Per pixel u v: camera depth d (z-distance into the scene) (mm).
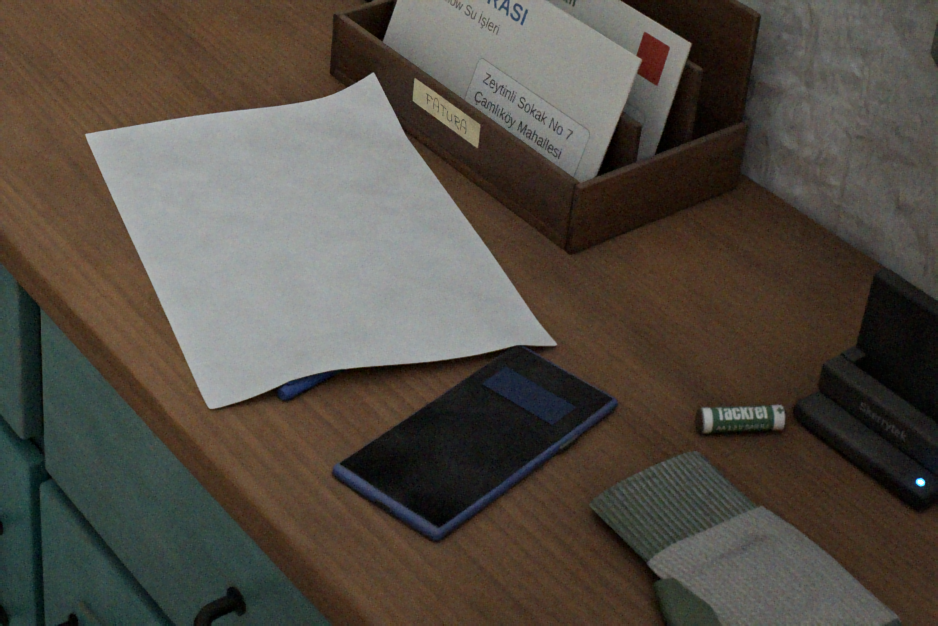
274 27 1430
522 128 1243
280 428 1024
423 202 1225
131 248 1171
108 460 1155
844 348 1095
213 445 1010
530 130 1237
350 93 1324
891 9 1133
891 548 942
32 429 1278
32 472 1284
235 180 1242
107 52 1388
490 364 1065
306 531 952
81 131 1291
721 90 1235
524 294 1139
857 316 1123
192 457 1021
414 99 1284
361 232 1193
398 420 1033
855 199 1192
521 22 1251
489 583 921
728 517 946
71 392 1179
